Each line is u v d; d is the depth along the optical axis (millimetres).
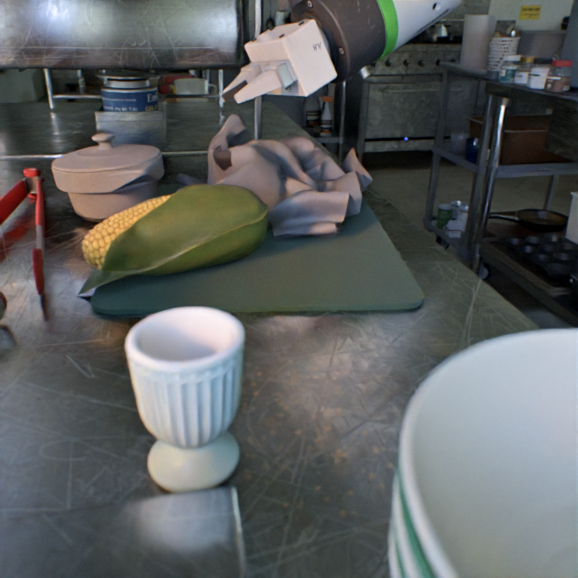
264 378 308
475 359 179
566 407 189
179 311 241
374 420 277
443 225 2692
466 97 4245
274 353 331
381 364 322
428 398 160
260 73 601
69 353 329
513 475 181
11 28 601
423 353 333
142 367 208
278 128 992
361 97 4097
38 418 277
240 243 413
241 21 642
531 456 185
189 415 215
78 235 502
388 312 379
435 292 407
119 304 376
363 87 4070
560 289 1848
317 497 233
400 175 4271
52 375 309
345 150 5002
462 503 159
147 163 514
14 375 309
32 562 183
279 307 376
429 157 4823
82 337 345
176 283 406
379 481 242
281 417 278
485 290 411
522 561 167
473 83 4218
